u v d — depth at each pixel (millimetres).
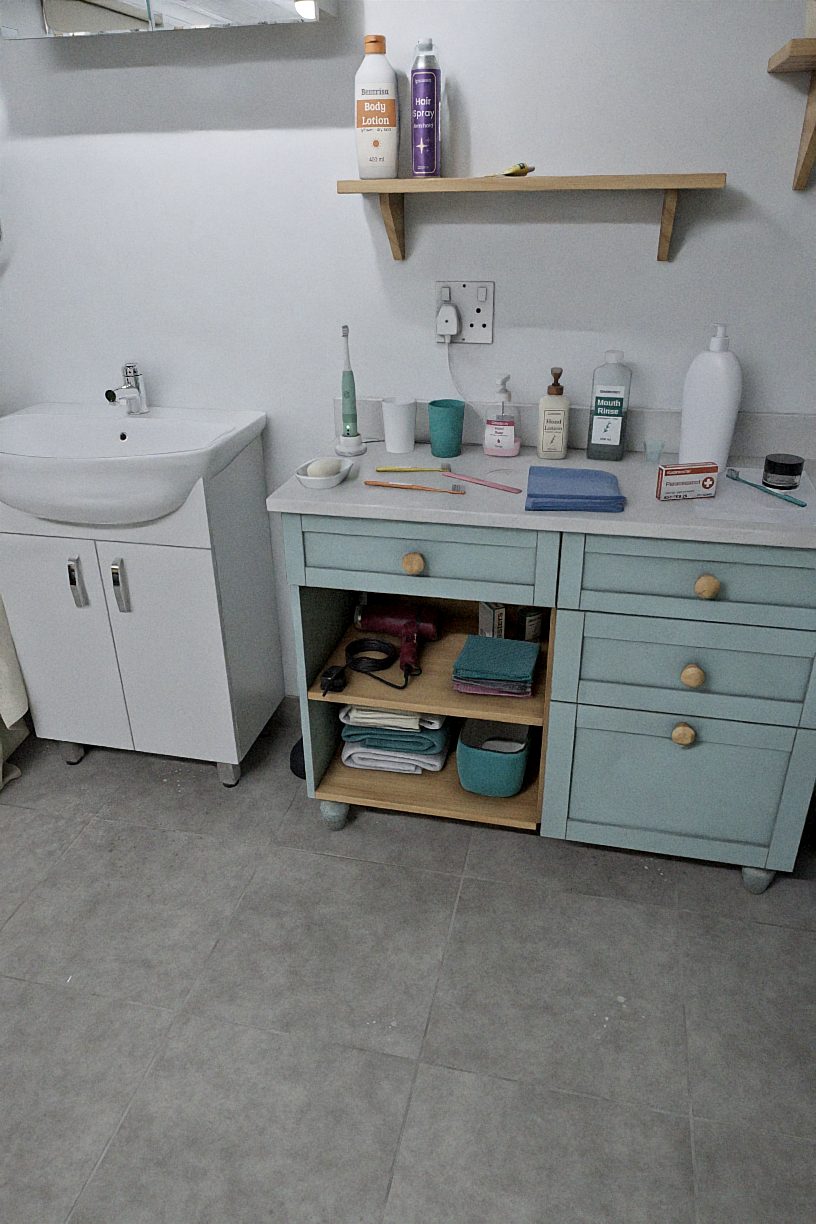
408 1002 1504
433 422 1678
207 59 1610
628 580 1441
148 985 1544
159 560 1765
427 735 1835
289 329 1804
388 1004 1501
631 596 1445
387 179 1493
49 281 1879
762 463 1641
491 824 1918
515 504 1453
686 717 1523
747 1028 1447
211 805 1991
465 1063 1398
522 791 1819
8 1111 1337
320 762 1850
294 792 2029
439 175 1547
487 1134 1293
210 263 1780
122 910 1706
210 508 1704
